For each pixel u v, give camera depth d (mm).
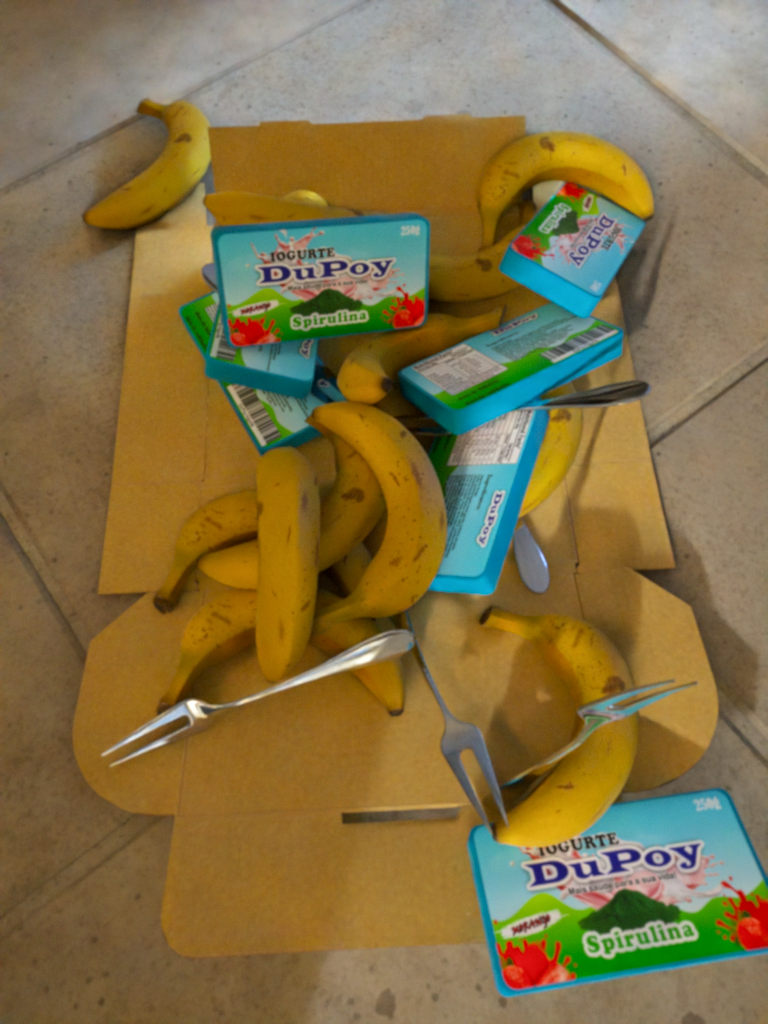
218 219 504
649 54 700
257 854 404
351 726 445
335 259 488
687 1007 416
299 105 679
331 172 609
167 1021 415
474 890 391
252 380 512
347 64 698
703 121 670
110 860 445
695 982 421
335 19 725
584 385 563
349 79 691
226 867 400
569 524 519
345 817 453
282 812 418
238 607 452
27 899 441
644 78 693
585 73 691
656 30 712
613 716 318
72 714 476
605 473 534
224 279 471
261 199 489
